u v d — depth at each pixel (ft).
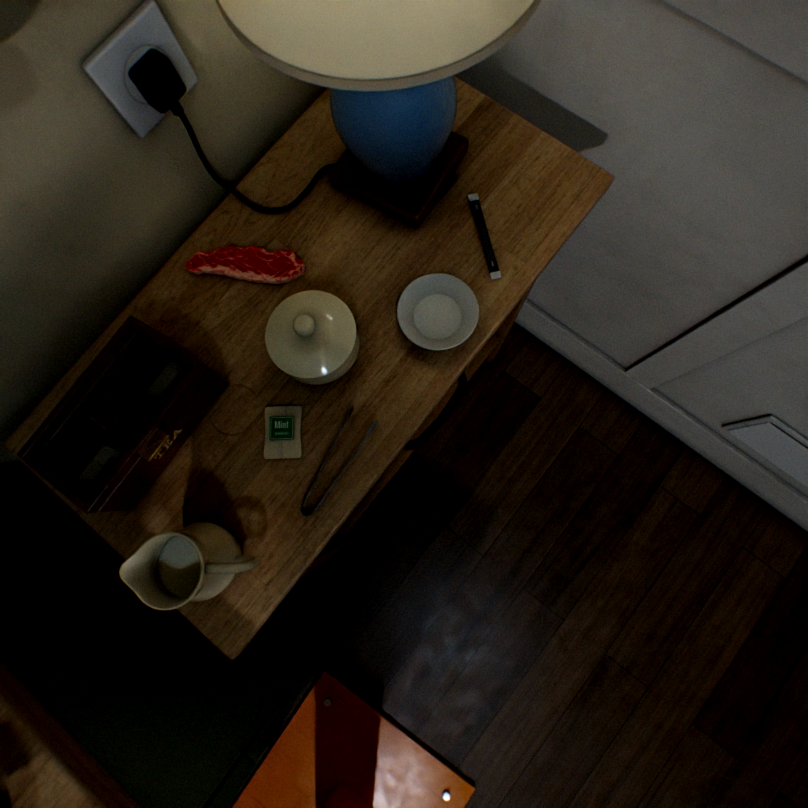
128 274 1.893
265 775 3.828
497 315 1.820
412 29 0.946
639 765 3.755
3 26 1.098
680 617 3.939
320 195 1.949
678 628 3.924
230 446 1.776
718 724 3.780
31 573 1.846
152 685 1.783
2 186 1.323
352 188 1.868
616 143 2.171
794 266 2.083
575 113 2.183
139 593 1.382
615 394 4.301
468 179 1.930
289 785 3.807
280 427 1.752
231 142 1.895
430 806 3.733
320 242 1.910
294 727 3.884
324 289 1.872
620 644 3.923
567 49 1.950
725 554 4.011
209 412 1.804
